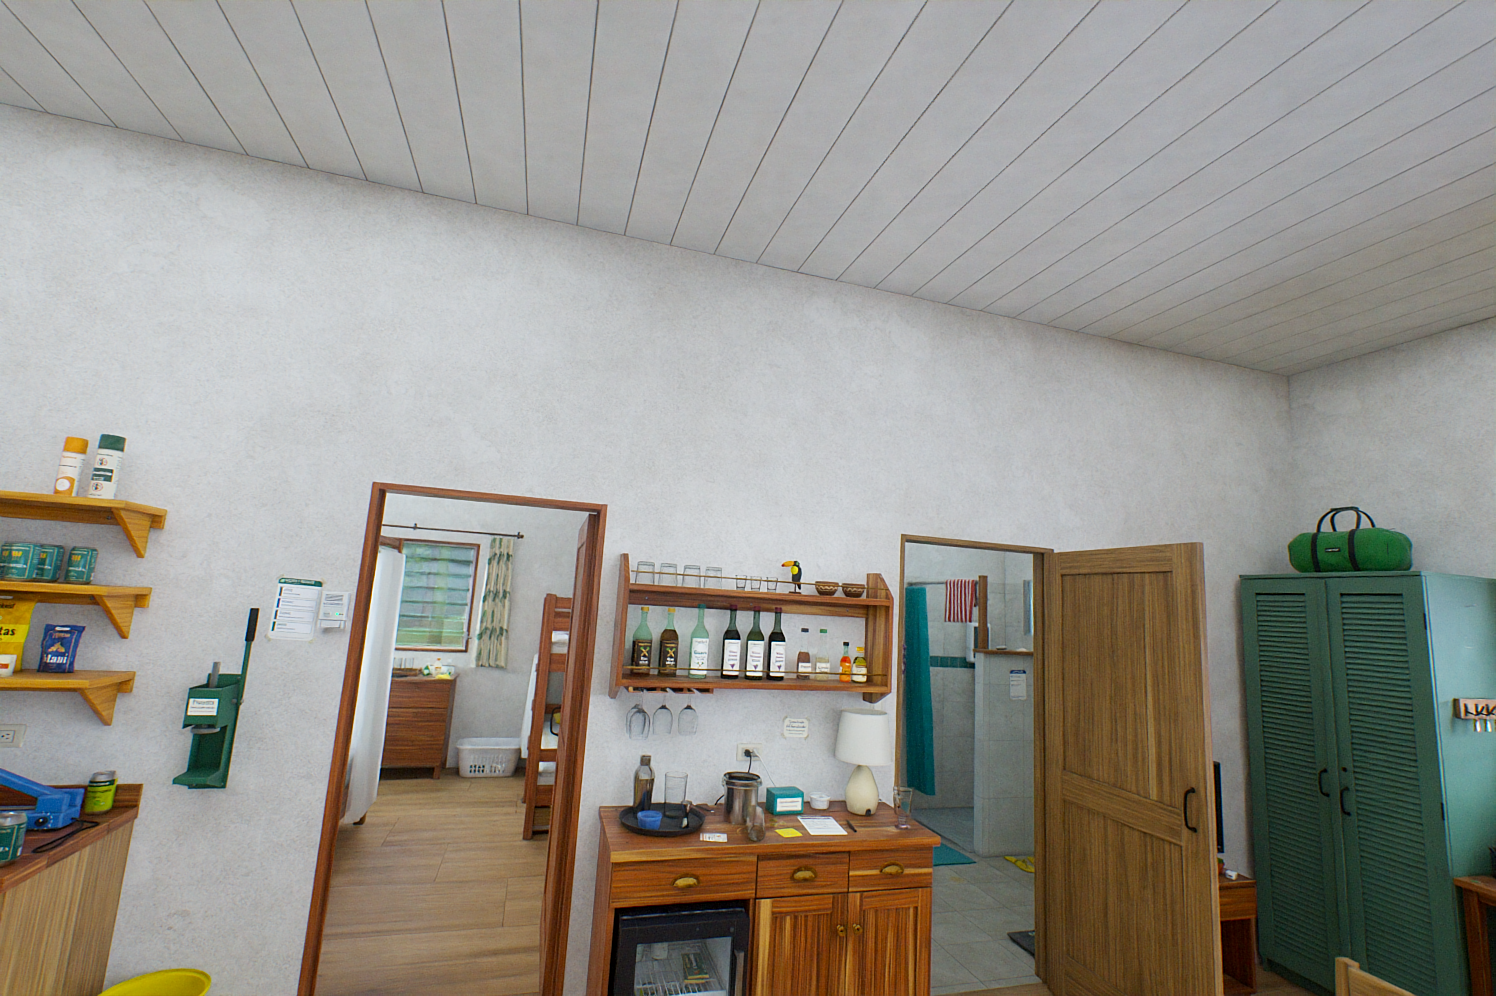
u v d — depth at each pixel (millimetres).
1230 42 1783
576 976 2495
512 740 6320
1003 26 1777
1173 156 2226
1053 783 3135
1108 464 3552
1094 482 3509
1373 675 3032
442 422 2605
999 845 4740
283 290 2500
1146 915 2621
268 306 2479
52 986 1856
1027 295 3238
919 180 2428
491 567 6400
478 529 6517
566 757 2700
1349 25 1713
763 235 2853
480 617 6329
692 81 2030
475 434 2635
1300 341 3558
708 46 1899
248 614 2338
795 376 3077
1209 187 2370
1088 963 2858
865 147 2274
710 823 2469
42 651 2092
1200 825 2440
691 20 1817
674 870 2213
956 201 2538
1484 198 2342
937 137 2205
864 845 2391
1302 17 1698
